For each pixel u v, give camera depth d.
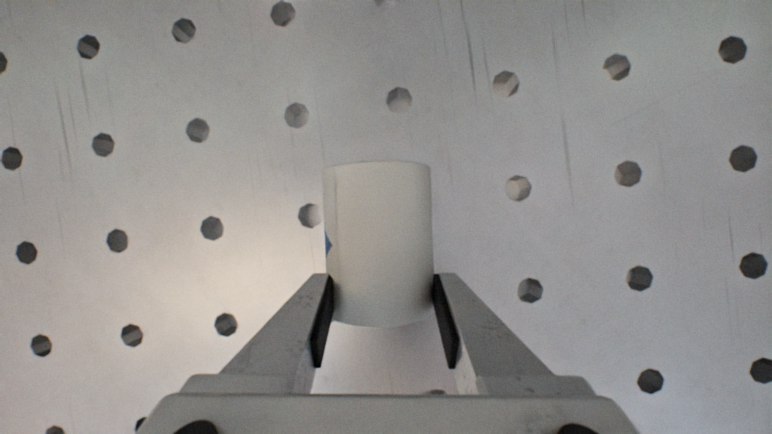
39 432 0.153
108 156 0.146
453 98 0.136
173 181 0.145
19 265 0.150
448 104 0.137
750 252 0.132
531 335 0.138
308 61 0.139
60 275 0.149
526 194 0.139
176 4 0.142
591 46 0.133
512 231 0.137
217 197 0.144
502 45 0.134
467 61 0.136
